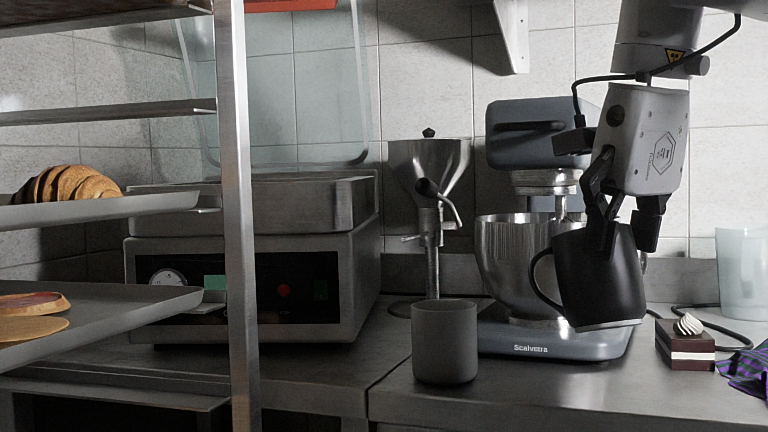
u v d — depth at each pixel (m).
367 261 1.235
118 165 1.443
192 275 1.061
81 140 1.351
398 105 1.520
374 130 1.543
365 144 1.382
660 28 0.657
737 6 0.603
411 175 1.277
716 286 1.313
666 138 0.695
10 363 0.543
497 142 0.984
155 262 1.064
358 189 1.135
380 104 1.536
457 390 0.870
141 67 1.507
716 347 1.010
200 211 0.756
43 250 1.269
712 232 1.325
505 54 1.432
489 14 1.437
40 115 0.868
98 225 1.392
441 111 1.488
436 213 1.311
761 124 1.283
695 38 0.667
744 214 1.303
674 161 0.713
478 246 1.043
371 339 1.136
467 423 0.840
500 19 1.273
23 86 1.229
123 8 0.752
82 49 1.354
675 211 1.344
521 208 1.445
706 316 1.227
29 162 1.241
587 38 1.375
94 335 0.625
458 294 1.462
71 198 0.690
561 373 0.926
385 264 1.540
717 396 0.821
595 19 1.367
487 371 0.945
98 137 1.392
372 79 1.536
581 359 0.945
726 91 1.298
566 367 0.952
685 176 1.333
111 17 0.775
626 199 1.373
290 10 1.239
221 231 1.054
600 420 0.786
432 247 1.326
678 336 0.932
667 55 0.660
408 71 1.506
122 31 1.454
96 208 0.627
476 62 1.454
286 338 1.058
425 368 0.882
